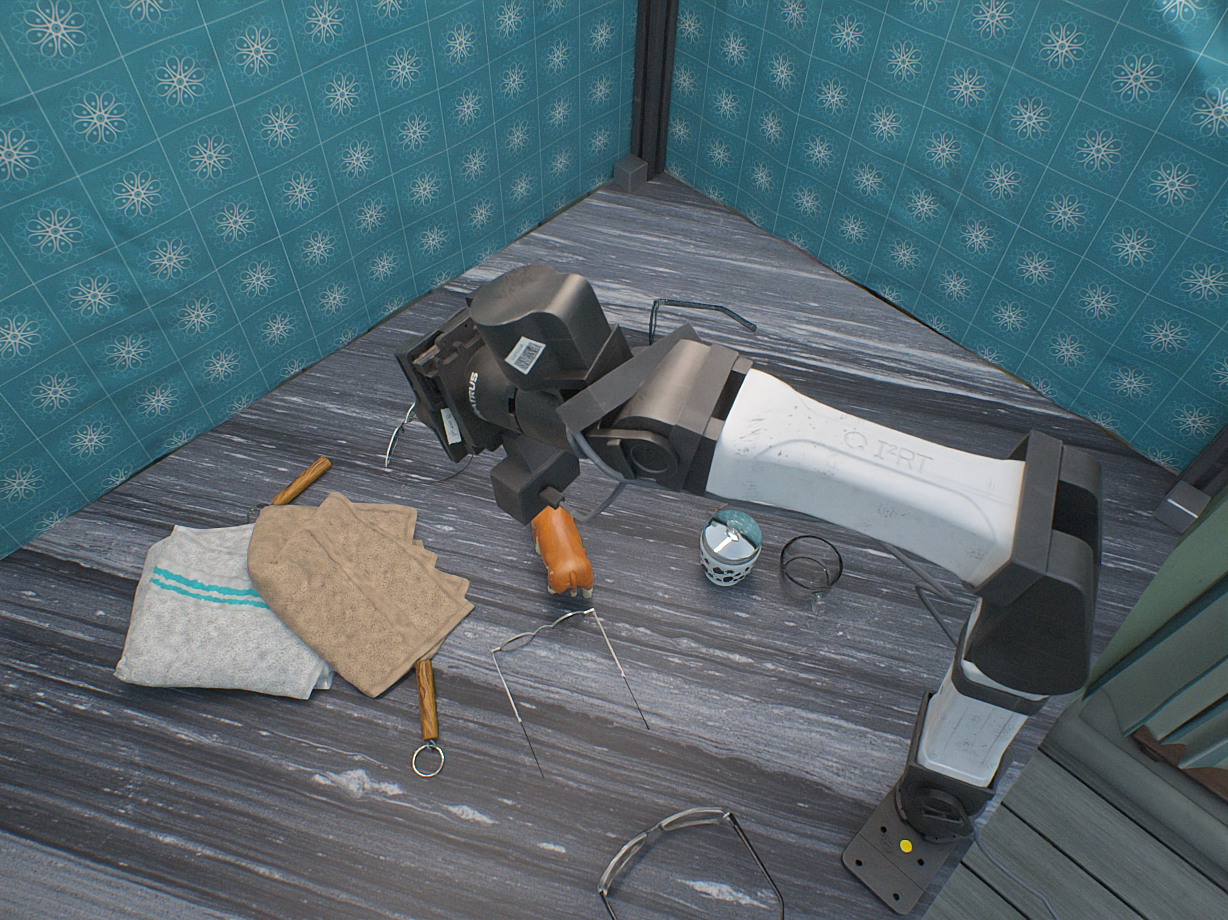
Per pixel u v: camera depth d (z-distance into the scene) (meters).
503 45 1.067
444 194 1.136
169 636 0.847
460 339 0.602
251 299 1.014
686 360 0.523
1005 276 1.083
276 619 0.867
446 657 0.909
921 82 1.016
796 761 0.855
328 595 0.874
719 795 0.834
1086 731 1.668
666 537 1.001
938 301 1.178
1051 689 0.521
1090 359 1.064
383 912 0.768
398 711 0.874
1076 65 0.888
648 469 0.525
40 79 0.723
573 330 0.496
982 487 0.479
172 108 0.820
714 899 0.781
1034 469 0.480
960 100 0.998
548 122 1.209
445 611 0.931
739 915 0.774
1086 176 0.944
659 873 0.792
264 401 1.104
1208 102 0.826
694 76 1.252
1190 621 1.316
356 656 0.875
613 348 0.532
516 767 0.845
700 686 0.897
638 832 0.813
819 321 1.213
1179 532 1.020
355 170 1.017
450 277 1.240
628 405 0.514
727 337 1.190
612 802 0.828
